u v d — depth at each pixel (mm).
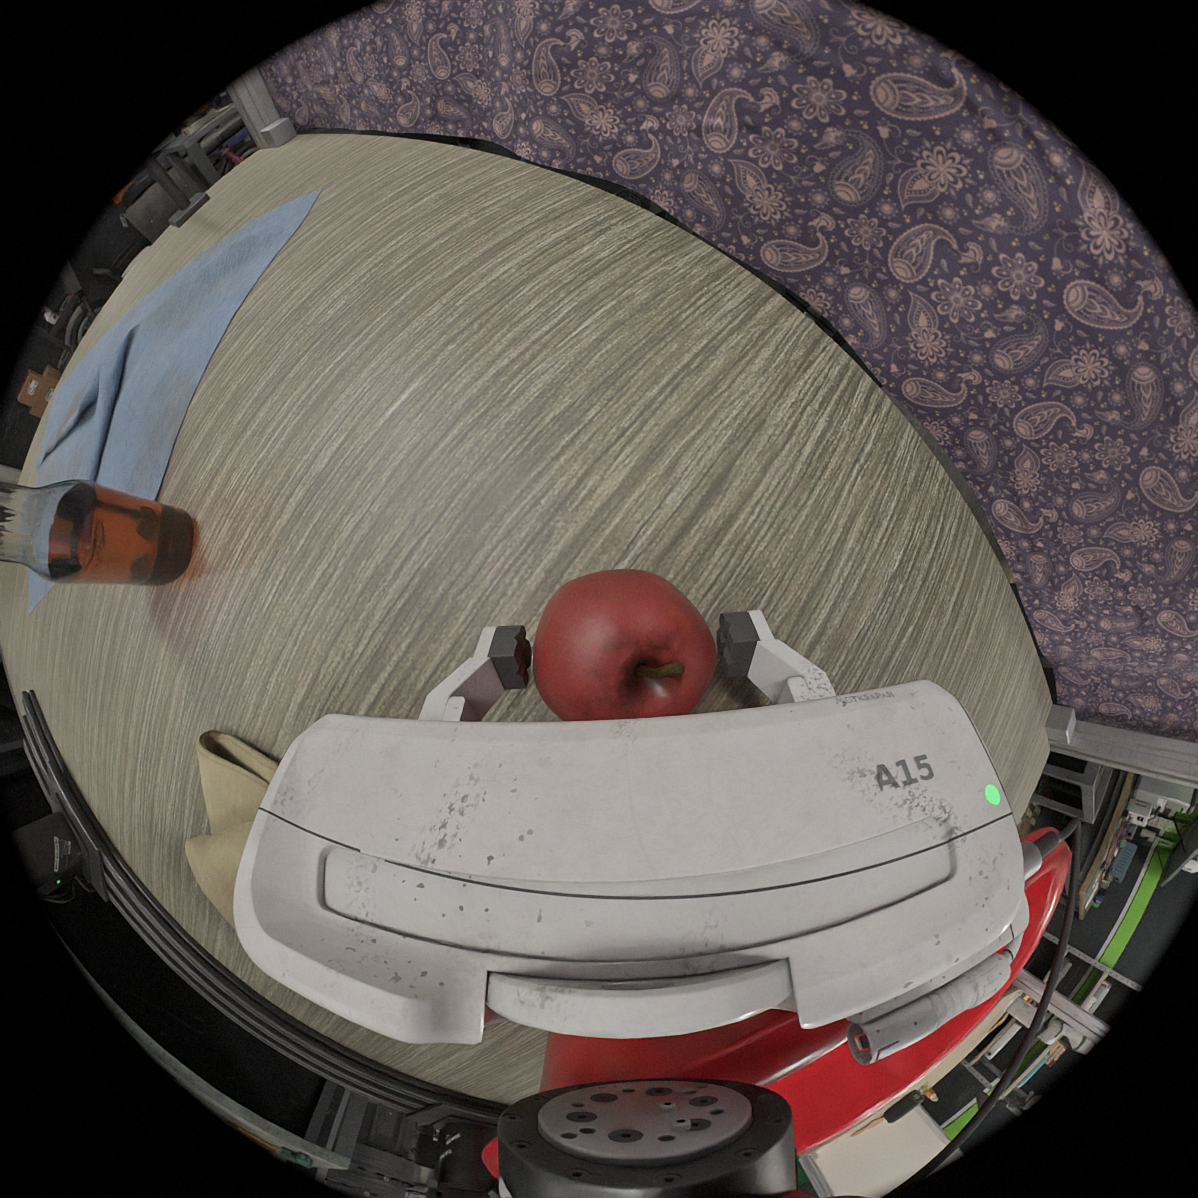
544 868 58
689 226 183
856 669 198
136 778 113
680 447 180
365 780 71
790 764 71
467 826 64
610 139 135
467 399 163
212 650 137
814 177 103
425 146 147
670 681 121
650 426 178
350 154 133
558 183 169
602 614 112
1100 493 113
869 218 110
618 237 176
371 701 156
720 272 187
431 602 162
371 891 53
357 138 131
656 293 179
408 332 157
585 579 127
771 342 191
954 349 140
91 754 97
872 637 200
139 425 114
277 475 146
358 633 155
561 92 95
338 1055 117
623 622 111
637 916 52
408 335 157
